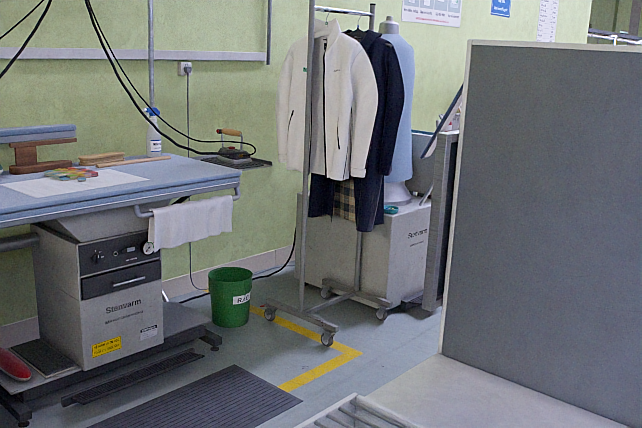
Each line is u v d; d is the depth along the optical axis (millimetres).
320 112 3164
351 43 2906
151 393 2704
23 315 3060
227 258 4011
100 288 2580
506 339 1331
